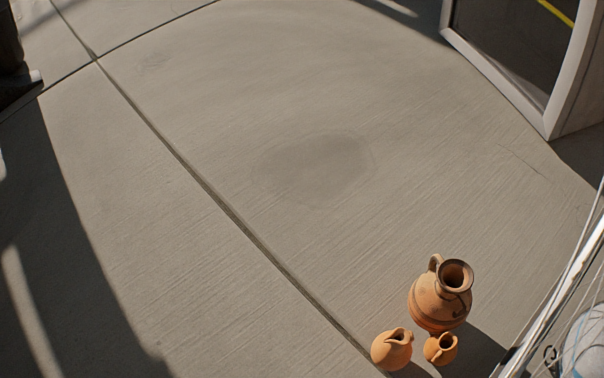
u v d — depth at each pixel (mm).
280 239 727
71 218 777
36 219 779
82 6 1477
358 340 608
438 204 755
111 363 589
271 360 594
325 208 763
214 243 729
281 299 657
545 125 811
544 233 698
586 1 548
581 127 839
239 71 1045
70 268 703
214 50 1119
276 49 1101
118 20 1320
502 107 921
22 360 576
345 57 1062
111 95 1027
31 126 983
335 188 791
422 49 1080
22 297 660
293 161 839
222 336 621
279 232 736
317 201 774
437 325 540
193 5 1325
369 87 978
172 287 677
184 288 675
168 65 1089
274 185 803
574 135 858
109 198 805
